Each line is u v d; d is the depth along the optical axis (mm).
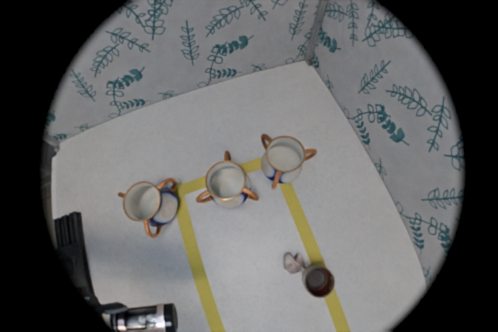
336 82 615
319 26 568
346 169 574
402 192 492
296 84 682
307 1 489
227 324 447
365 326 431
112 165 595
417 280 460
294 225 525
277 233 519
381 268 479
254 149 602
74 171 591
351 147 597
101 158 604
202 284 480
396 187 510
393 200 536
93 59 428
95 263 495
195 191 562
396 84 399
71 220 508
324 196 549
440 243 389
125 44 436
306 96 664
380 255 491
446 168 339
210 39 521
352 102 576
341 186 557
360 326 432
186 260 500
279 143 522
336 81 613
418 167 416
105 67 469
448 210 353
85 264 482
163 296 470
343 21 469
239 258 500
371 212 530
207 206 547
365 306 449
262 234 519
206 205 548
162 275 487
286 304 460
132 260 500
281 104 655
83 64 424
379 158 544
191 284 480
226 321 449
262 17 505
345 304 454
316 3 501
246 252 505
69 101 503
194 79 639
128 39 428
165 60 531
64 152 618
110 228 529
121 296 467
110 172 587
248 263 496
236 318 452
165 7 392
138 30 418
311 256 497
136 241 517
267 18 513
